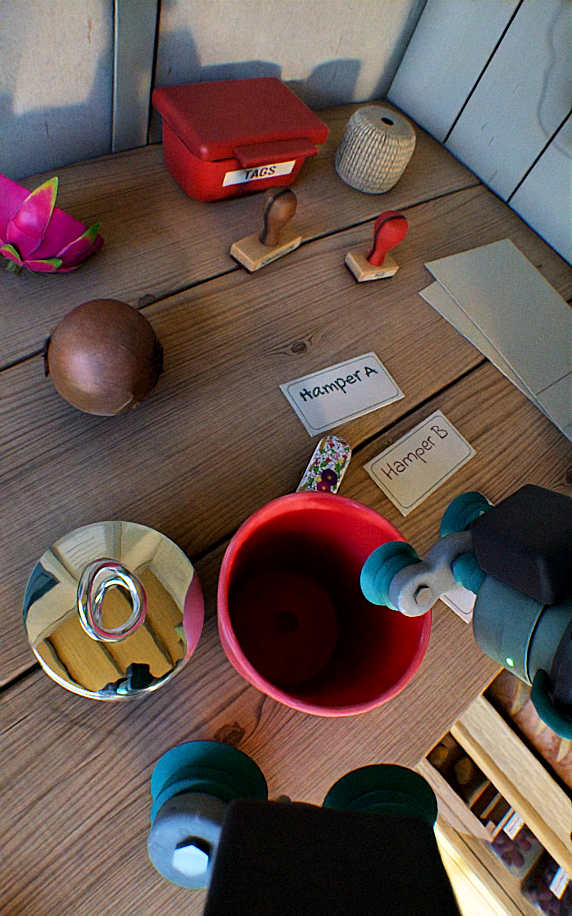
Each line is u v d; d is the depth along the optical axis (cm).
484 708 66.9
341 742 31.3
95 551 26.1
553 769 66.3
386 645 28.1
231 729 30.1
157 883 25.4
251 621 32.4
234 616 32.3
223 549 34.8
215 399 39.5
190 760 13.5
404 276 51.4
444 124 63.8
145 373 33.1
